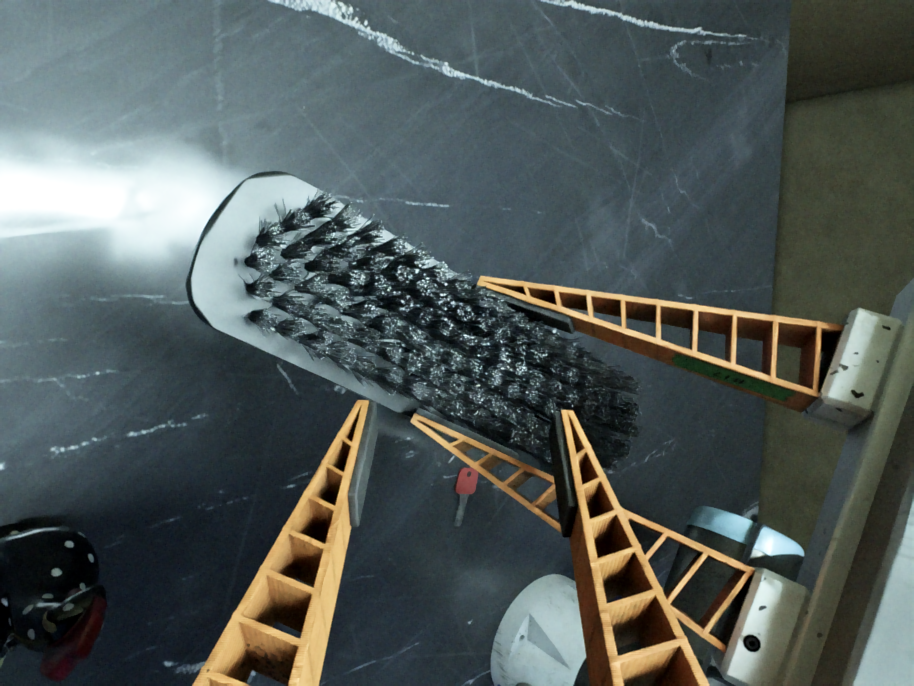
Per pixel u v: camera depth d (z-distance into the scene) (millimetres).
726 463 797
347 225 167
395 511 481
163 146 351
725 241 732
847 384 148
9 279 315
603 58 566
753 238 772
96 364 343
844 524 140
